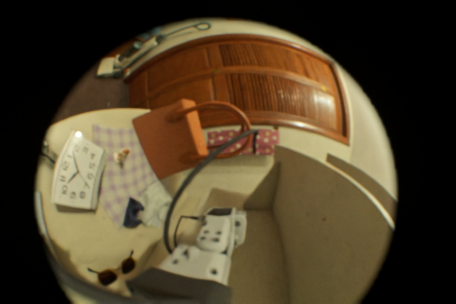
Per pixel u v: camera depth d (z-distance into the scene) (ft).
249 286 0.593
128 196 0.688
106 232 0.441
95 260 0.270
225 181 2.298
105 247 0.398
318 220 0.387
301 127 1.551
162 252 0.901
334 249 0.211
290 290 0.429
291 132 1.753
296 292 0.349
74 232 0.171
